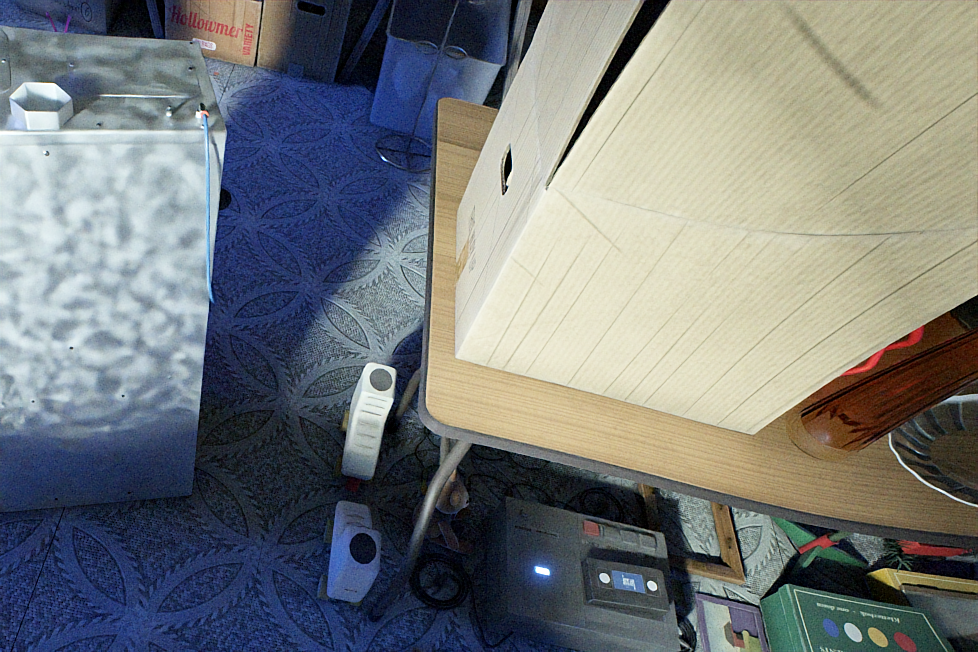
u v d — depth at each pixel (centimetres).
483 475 168.2
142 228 91.1
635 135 54.2
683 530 169.4
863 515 77.6
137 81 83.9
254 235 200.2
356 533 131.4
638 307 69.0
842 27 49.1
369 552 129.7
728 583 163.5
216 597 142.8
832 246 61.4
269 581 146.3
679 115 52.6
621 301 68.8
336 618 144.3
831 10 48.4
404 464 166.8
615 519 167.8
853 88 51.8
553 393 80.0
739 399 77.0
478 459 170.8
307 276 194.7
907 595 161.3
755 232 60.7
